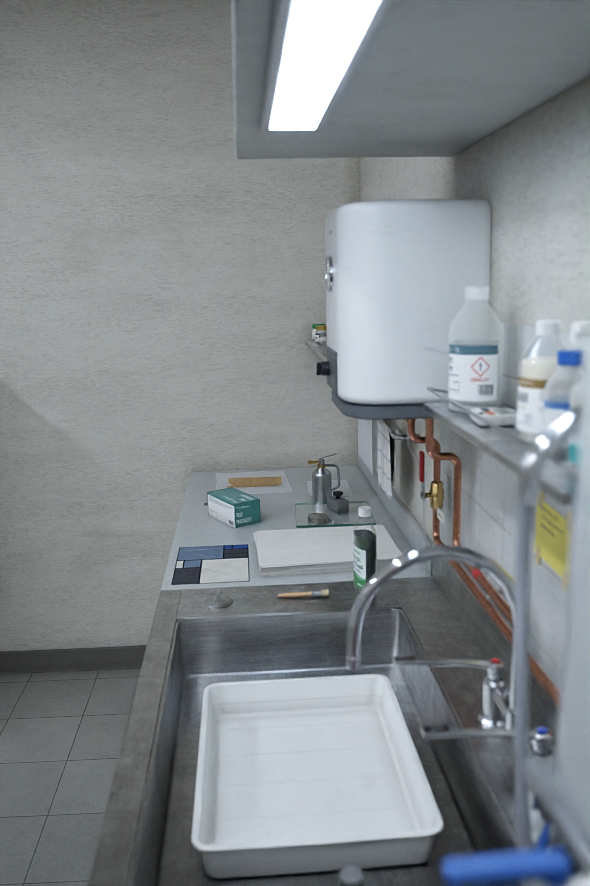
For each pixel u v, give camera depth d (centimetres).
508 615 135.6
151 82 294.5
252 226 308.1
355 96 113.9
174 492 327.9
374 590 116.4
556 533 122.8
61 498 325.1
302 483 302.1
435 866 121.1
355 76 102.5
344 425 327.1
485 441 112.6
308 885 118.0
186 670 183.3
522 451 105.5
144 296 310.7
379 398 154.8
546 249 122.9
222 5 290.5
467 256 150.0
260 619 182.9
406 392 154.6
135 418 320.4
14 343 310.9
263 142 149.8
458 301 151.6
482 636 160.6
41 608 334.4
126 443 322.3
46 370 313.9
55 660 338.4
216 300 313.0
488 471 157.2
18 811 246.0
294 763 148.9
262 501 278.6
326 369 172.5
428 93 112.8
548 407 102.3
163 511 329.3
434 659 132.6
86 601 335.1
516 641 72.1
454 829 129.5
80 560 331.2
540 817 110.4
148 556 332.9
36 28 287.5
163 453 324.2
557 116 115.9
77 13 287.5
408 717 164.3
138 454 323.6
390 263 149.2
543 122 121.4
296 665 185.6
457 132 143.6
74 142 297.0
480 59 95.3
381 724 161.5
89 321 311.2
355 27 78.6
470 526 171.5
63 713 304.6
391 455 231.3
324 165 305.2
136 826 110.9
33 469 321.8
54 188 299.9
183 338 315.2
